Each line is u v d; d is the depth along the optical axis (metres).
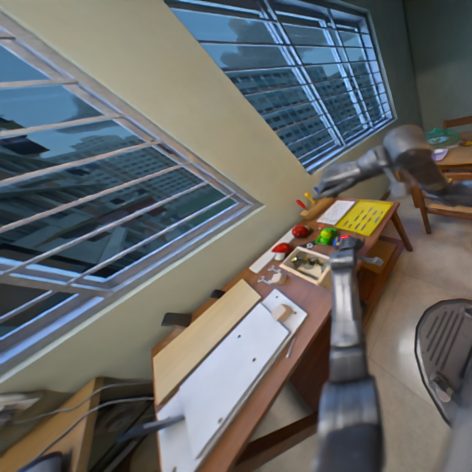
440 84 2.438
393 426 0.685
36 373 0.473
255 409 0.405
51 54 0.466
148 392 0.652
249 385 0.427
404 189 0.228
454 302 0.809
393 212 0.898
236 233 0.836
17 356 0.473
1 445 0.446
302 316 0.550
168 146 0.678
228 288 0.781
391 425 0.689
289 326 0.536
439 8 1.881
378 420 0.227
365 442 0.188
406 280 1.179
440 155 1.297
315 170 1.254
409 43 2.224
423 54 2.252
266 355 0.473
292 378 0.783
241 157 0.818
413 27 2.088
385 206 0.955
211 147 0.724
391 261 1.155
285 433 0.517
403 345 0.889
